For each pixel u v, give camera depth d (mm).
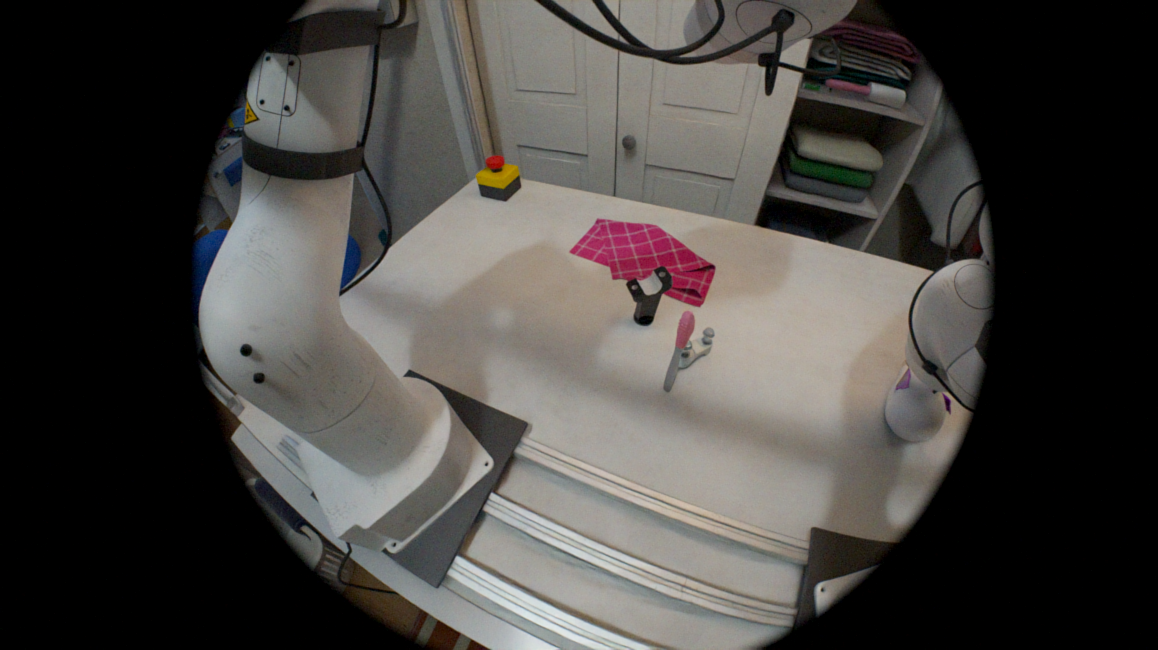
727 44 216
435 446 294
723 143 757
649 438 396
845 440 382
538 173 1002
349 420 214
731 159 774
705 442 391
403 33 787
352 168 242
